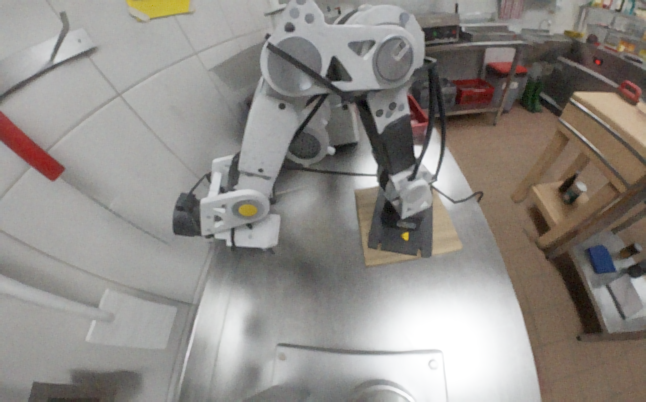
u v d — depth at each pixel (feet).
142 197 0.806
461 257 0.999
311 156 1.323
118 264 0.632
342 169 1.790
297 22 0.291
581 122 1.634
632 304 1.028
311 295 1.130
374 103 0.501
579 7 2.567
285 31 0.314
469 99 5.196
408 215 1.002
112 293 0.506
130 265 0.687
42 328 0.275
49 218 0.387
